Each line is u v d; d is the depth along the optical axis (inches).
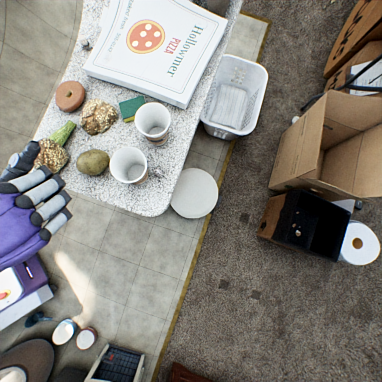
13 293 44.88
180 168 24.60
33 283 47.65
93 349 54.05
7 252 13.98
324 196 50.99
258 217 60.52
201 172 43.44
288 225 43.11
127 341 54.72
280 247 59.87
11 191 13.41
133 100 24.29
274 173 59.69
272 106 64.87
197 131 62.63
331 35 68.82
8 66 62.50
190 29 24.99
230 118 60.26
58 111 24.74
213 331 56.25
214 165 61.64
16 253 14.11
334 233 46.55
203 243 58.95
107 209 58.85
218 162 61.80
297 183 49.01
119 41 24.37
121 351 53.85
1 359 50.52
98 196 23.75
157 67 24.08
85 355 53.85
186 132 25.07
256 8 69.17
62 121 24.61
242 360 55.55
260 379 55.13
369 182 41.98
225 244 59.43
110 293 56.20
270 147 63.09
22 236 13.60
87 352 53.93
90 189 23.80
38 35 64.11
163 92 23.71
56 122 24.56
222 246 59.06
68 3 65.72
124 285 56.65
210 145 62.30
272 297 57.98
